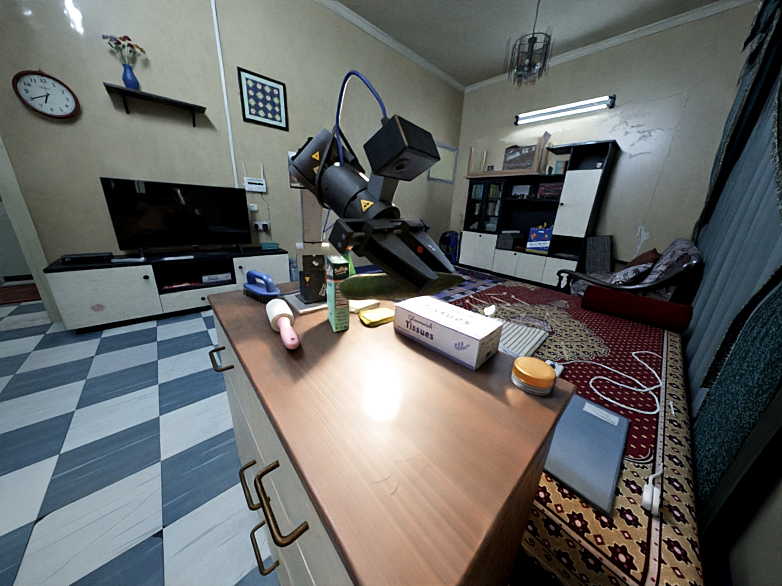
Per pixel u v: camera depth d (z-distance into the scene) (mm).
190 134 2292
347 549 230
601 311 1745
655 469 670
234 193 2461
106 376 1472
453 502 272
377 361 510
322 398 405
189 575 722
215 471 998
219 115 2394
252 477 738
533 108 3864
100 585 695
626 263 3266
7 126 1685
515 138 4118
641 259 2410
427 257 283
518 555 638
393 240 255
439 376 475
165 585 702
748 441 647
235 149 2541
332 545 264
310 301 754
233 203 2475
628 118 3137
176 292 2182
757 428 631
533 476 459
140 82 2021
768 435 620
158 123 2142
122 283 1935
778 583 556
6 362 1541
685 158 2859
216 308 708
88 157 1940
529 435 360
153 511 862
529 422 382
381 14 2922
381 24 3083
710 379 849
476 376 481
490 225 4291
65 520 827
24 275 2875
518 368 456
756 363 624
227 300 767
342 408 388
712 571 760
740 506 767
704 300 1593
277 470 426
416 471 302
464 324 535
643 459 696
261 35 2457
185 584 705
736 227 1457
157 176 2216
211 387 1434
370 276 304
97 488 920
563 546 559
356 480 288
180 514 858
